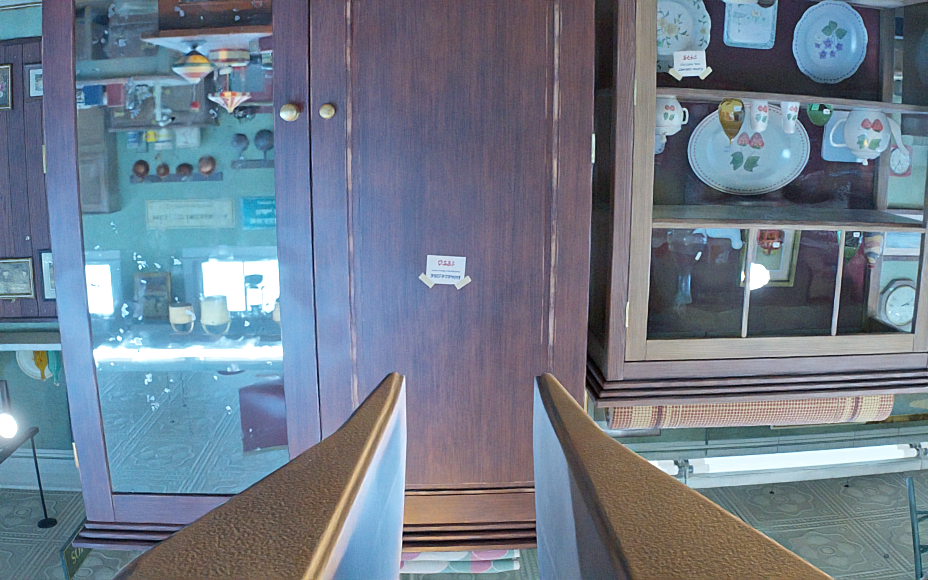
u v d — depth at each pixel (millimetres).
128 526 1697
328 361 1636
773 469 3510
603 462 98
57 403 4403
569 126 1567
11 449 3613
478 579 3665
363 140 1546
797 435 4792
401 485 127
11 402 4379
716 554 76
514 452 1715
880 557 3713
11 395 4370
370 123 1540
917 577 2875
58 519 4045
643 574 73
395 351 1645
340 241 1584
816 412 2082
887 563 3651
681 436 4738
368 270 1604
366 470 97
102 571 3575
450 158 1567
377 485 104
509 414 1695
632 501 87
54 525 3971
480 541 1746
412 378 1661
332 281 1600
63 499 4282
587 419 112
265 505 86
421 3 1495
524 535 1756
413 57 1517
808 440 4792
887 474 4668
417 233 1595
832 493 4454
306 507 86
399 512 124
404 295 1621
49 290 4222
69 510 4157
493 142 1566
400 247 1598
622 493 89
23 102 3992
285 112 1483
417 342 1645
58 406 4408
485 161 1573
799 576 71
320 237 1579
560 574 104
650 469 96
